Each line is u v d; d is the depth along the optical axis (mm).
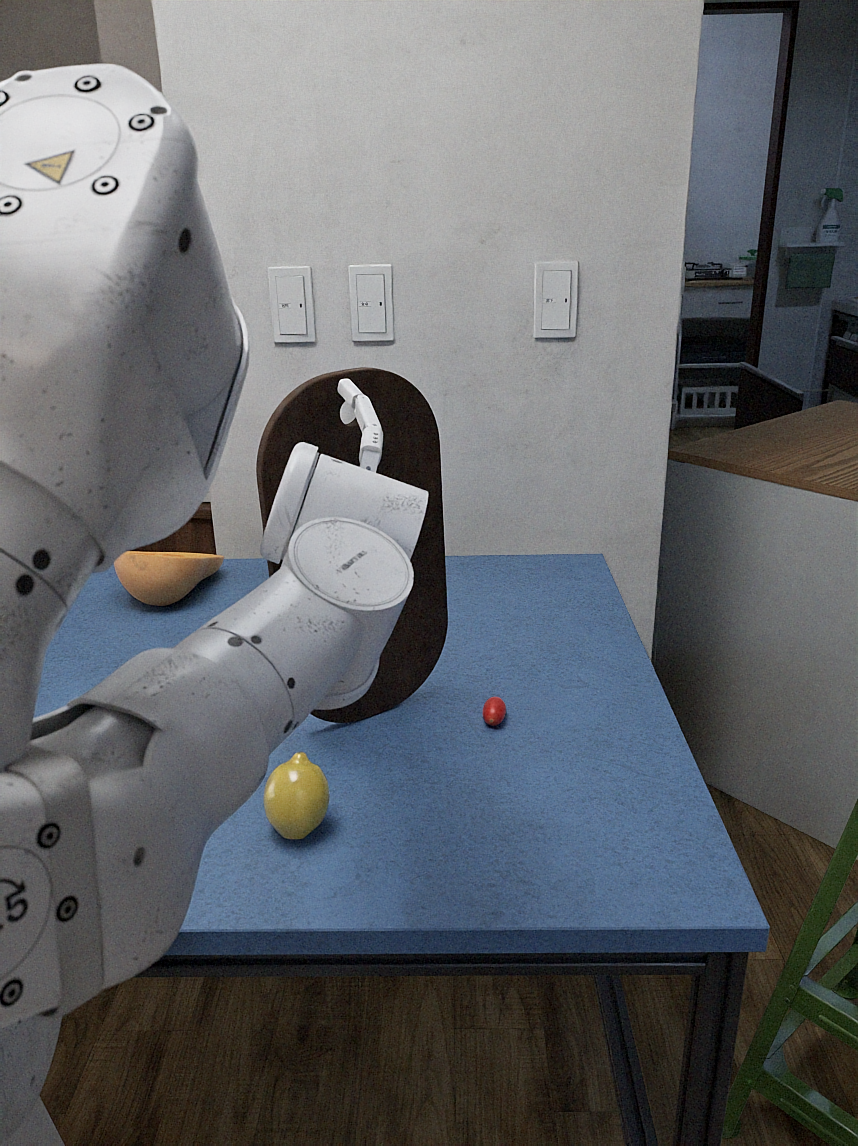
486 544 1665
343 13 1350
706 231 5560
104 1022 1596
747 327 5752
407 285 1495
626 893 796
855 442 2066
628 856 840
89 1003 1635
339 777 965
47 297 324
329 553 541
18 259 331
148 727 418
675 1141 905
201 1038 1561
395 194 1443
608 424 1579
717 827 876
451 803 919
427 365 1544
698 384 5760
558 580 1451
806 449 2017
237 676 457
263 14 1352
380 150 1420
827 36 3813
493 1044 1539
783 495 1851
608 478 1616
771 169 4041
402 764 985
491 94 1389
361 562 545
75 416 328
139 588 1337
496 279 1490
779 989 1287
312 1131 1401
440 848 856
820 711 1916
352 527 564
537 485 1622
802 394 3607
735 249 5597
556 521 1647
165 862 382
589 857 840
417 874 823
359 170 1431
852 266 4156
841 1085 1455
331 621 508
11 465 326
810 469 1872
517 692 1124
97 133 360
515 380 1552
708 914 770
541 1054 1519
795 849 1981
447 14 1350
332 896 799
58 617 354
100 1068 1511
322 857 847
